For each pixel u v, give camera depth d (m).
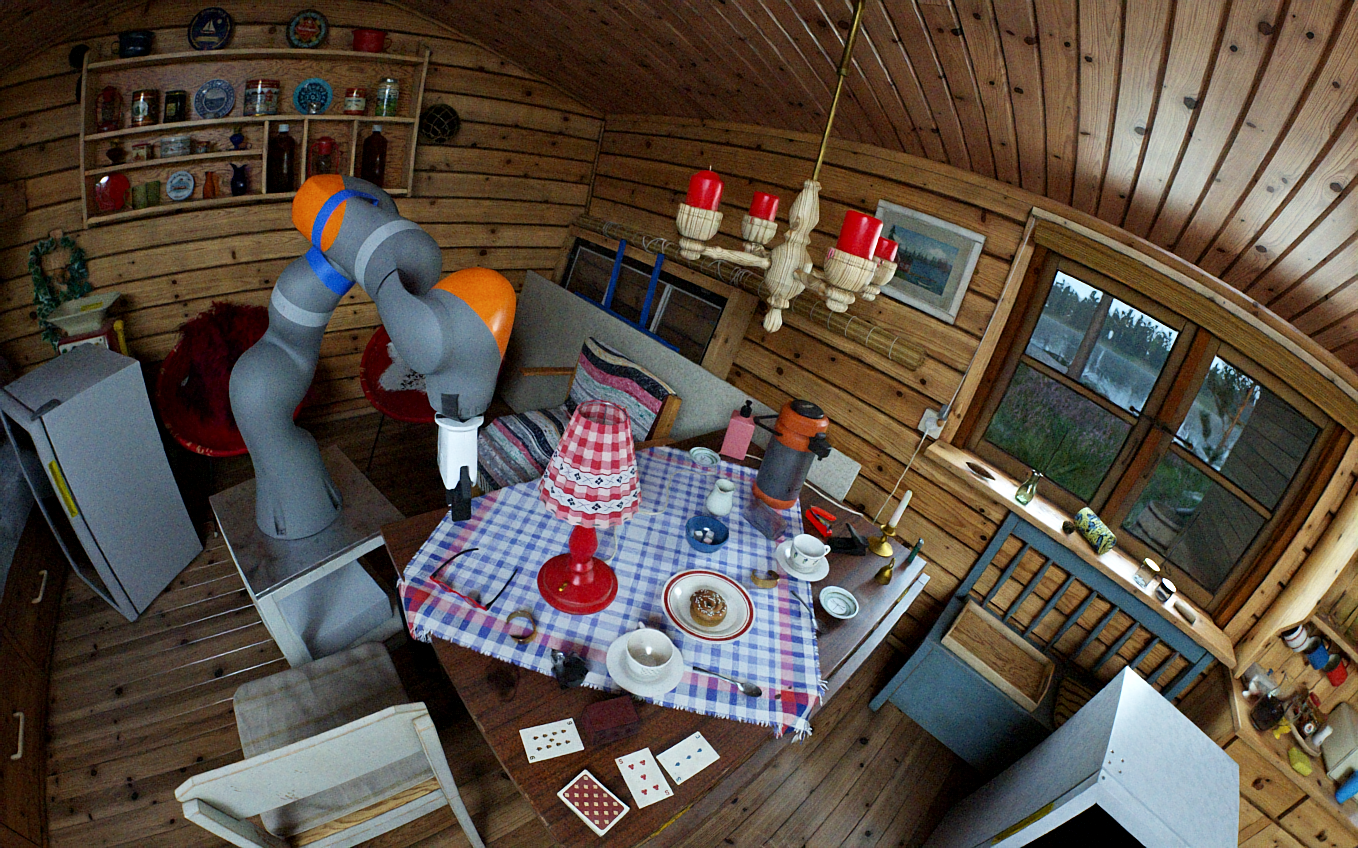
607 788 0.602
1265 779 0.509
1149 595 1.000
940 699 1.384
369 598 1.199
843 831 1.162
